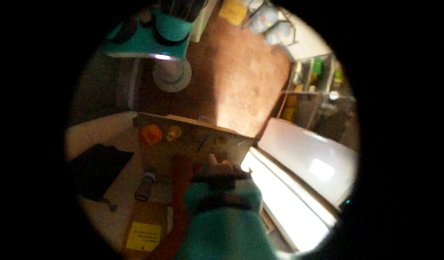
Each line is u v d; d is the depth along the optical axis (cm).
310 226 38.1
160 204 29.7
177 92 101.3
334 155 47.3
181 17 12.1
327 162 53.8
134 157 49.2
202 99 115.1
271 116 167.5
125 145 55.1
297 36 55.0
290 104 128.5
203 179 11.1
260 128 173.1
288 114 134.4
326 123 84.9
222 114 134.3
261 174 128.2
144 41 20.0
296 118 145.0
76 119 20.4
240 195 6.8
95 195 13.3
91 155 23.9
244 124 155.8
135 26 13.7
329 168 50.1
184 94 105.2
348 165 30.5
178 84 93.2
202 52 84.2
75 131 18.1
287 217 66.7
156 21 12.9
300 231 44.4
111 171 25.4
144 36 18.7
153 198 31.7
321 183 54.5
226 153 50.0
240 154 54.2
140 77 76.6
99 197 14.1
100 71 29.0
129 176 35.3
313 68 75.3
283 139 120.0
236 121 147.6
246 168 165.8
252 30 73.5
